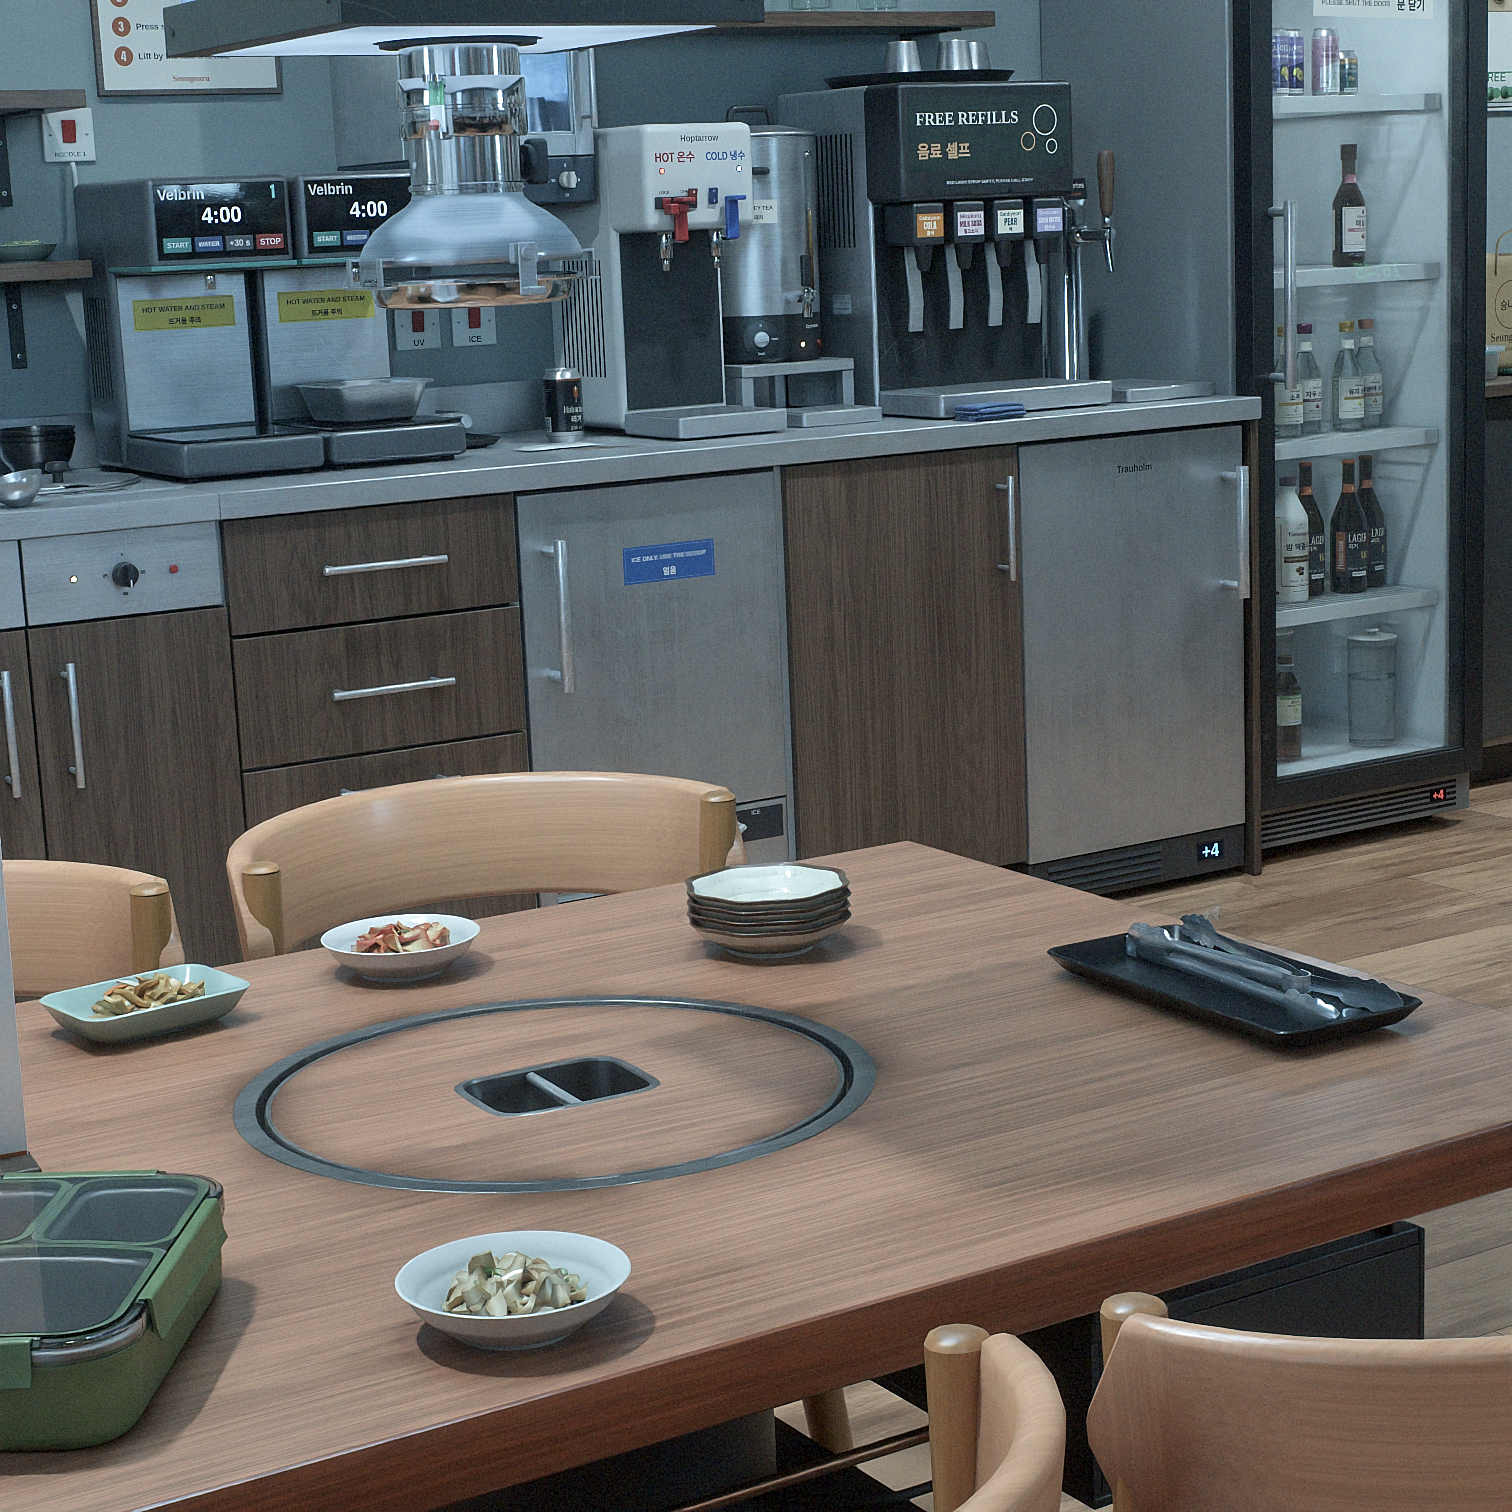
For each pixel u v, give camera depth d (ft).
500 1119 5.583
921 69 17.877
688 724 15.200
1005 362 17.078
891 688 15.820
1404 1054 5.741
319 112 15.807
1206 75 16.994
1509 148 20.671
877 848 7.787
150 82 15.228
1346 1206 5.095
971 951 6.673
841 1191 5.082
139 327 14.666
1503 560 19.404
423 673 14.278
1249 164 16.781
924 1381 6.109
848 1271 4.698
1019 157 16.522
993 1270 4.682
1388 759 18.077
